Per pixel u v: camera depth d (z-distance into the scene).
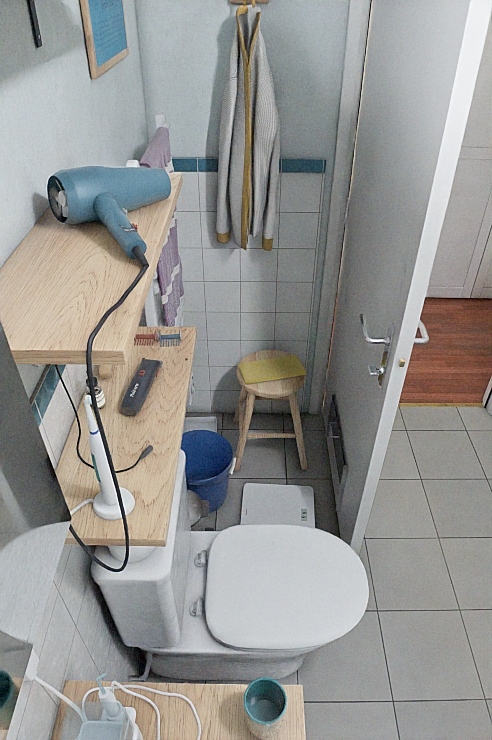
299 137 1.784
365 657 1.704
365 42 1.594
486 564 1.967
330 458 2.342
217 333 2.308
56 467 0.946
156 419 1.037
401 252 1.246
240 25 1.506
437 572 1.943
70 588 1.017
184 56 1.625
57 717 0.924
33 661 0.755
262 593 1.406
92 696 0.954
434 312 3.344
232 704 0.947
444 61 0.949
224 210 1.843
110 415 1.045
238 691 0.964
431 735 1.520
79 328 0.618
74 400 1.044
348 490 1.901
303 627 1.336
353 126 1.747
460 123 0.950
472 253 3.260
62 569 0.974
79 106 1.063
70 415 1.021
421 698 1.603
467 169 2.924
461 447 2.438
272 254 2.061
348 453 1.910
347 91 1.674
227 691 0.964
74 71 1.026
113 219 0.760
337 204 1.921
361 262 1.707
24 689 0.796
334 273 2.106
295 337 2.318
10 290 0.687
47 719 0.885
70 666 1.009
